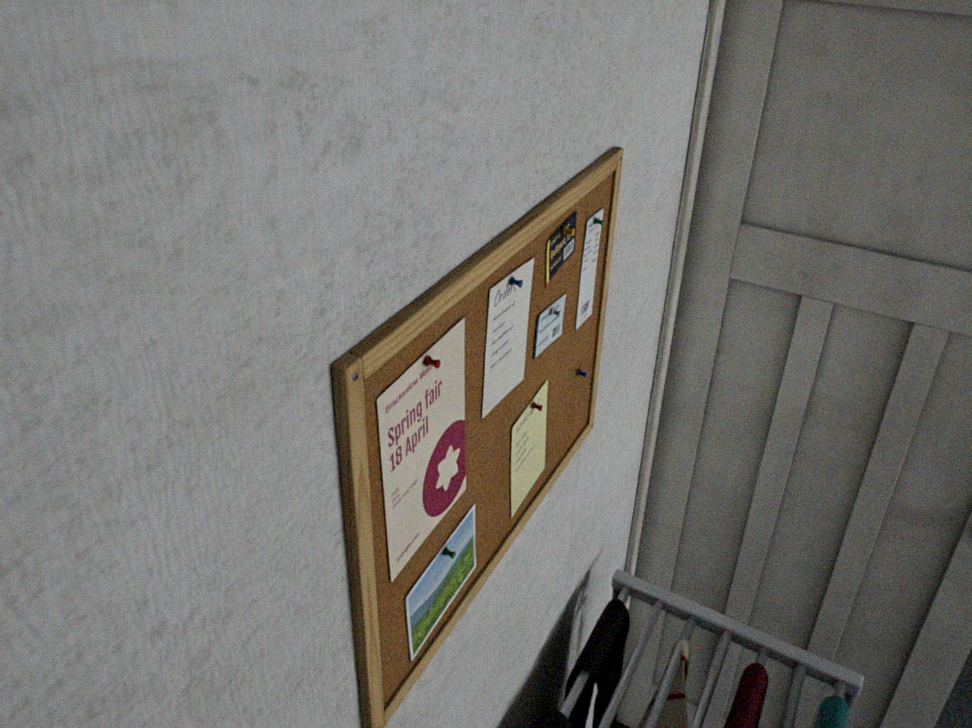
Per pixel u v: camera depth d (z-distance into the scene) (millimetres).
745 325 1648
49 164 375
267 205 514
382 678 834
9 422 391
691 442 1822
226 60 453
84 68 379
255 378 547
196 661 569
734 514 1864
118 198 414
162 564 513
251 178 495
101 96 390
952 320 1444
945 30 1271
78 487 438
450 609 957
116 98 398
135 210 425
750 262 1575
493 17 708
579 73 915
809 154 1447
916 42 1297
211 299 491
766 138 1471
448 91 673
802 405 1654
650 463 1830
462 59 680
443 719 1069
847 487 1697
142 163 421
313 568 677
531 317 947
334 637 741
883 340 1528
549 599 1402
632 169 1188
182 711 569
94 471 445
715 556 1944
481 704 1204
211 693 595
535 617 1350
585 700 1589
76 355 415
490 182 786
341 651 761
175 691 557
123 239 423
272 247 528
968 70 1280
